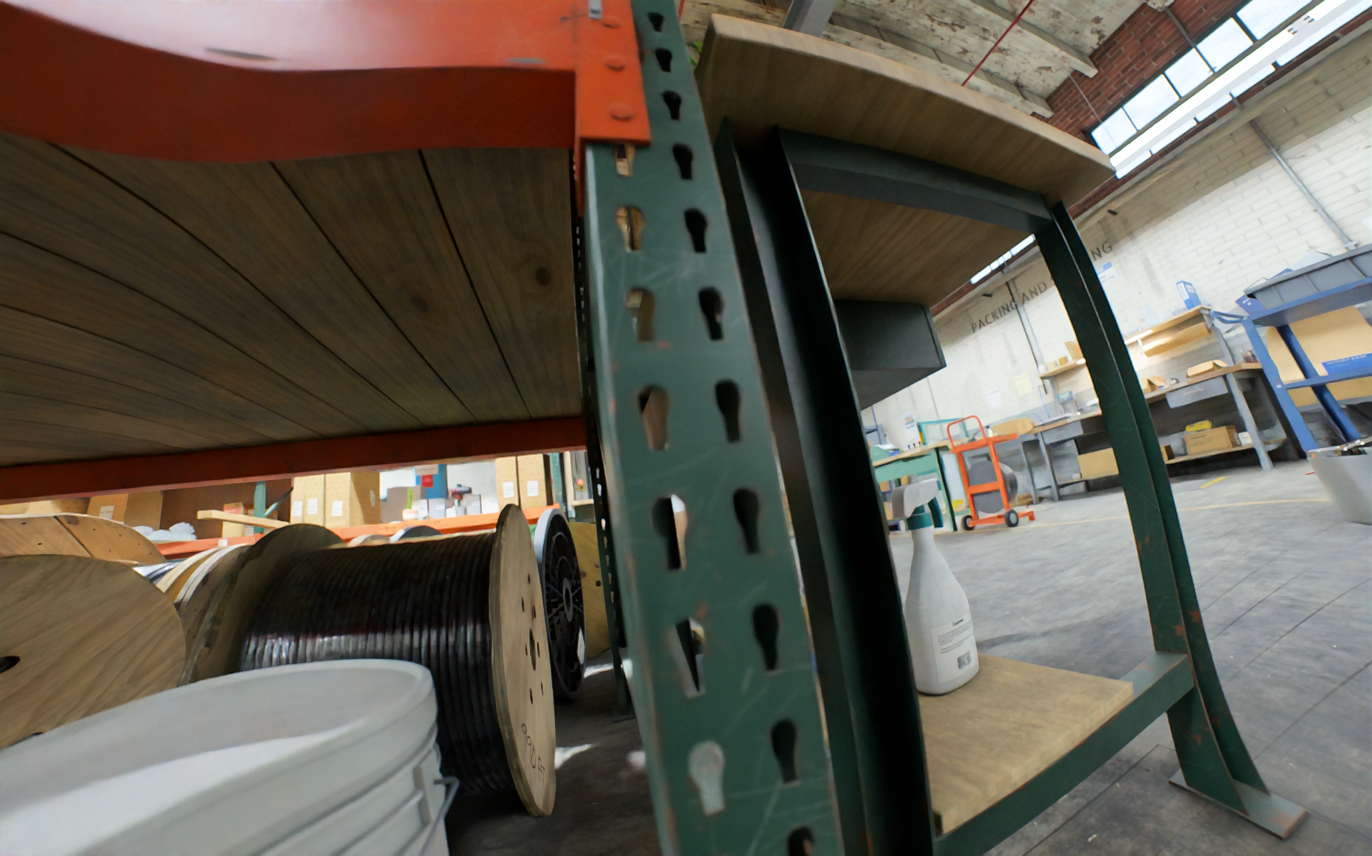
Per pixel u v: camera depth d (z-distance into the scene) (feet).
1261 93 8.466
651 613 0.532
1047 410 15.869
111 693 1.994
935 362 2.682
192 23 0.543
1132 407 1.597
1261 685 1.663
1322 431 8.089
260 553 1.691
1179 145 9.850
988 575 5.811
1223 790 1.170
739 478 0.610
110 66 0.528
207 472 2.848
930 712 1.397
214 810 0.441
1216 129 8.858
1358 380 7.029
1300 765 1.282
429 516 13.744
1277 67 8.563
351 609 1.666
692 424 0.612
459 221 1.382
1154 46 9.982
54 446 2.296
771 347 1.108
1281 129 8.262
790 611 0.580
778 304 1.243
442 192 1.239
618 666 3.392
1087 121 12.229
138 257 1.092
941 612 1.577
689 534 0.571
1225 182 9.096
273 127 0.645
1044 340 15.661
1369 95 7.524
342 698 0.845
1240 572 2.967
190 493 11.981
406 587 1.815
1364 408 7.415
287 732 0.635
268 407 2.419
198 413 2.240
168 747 0.598
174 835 0.418
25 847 0.440
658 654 0.521
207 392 2.024
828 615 0.940
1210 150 9.268
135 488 2.669
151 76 0.540
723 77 1.105
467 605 1.826
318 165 0.999
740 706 0.530
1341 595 2.321
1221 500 5.962
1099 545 5.665
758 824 0.492
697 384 0.630
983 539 9.368
